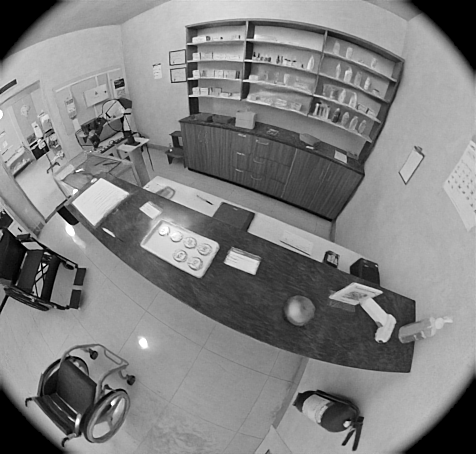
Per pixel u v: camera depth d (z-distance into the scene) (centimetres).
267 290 44.9
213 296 43.2
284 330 37.9
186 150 224.4
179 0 80.3
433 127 41.7
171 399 82.8
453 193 31.3
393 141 90.3
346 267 84.3
